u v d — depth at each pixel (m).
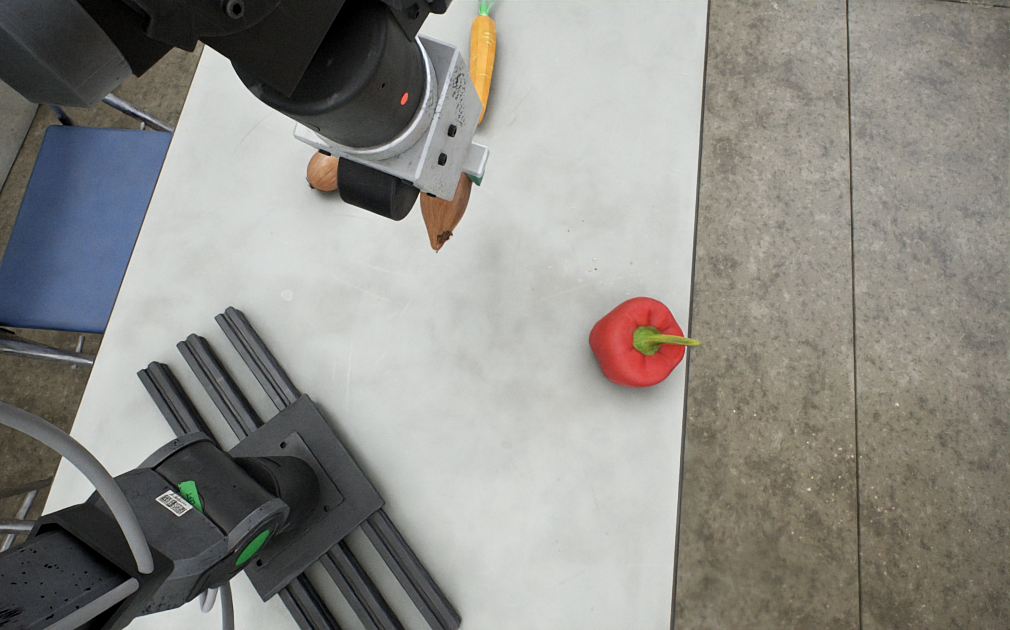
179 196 0.561
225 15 0.117
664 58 0.601
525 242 0.545
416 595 0.443
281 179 0.566
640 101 0.587
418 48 0.214
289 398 0.486
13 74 0.095
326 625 0.438
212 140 0.578
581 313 0.526
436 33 0.612
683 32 0.610
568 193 0.559
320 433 0.472
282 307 0.529
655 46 0.606
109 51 0.102
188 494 0.315
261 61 0.135
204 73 0.601
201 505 0.314
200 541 0.294
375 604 0.442
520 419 0.500
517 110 0.585
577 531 0.474
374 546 0.454
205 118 0.586
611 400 0.504
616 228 0.549
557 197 0.558
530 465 0.489
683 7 0.619
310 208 0.557
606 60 0.601
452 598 0.461
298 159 0.572
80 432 0.499
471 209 0.555
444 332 0.522
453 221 0.407
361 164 0.258
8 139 1.334
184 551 0.283
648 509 0.478
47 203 0.843
